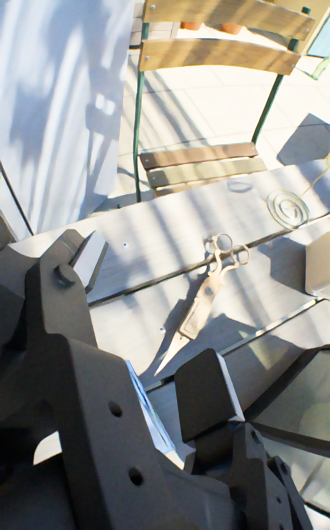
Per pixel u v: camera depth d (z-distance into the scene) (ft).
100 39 1.653
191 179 2.374
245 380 0.940
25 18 1.093
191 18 1.464
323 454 0.460
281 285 1.094
